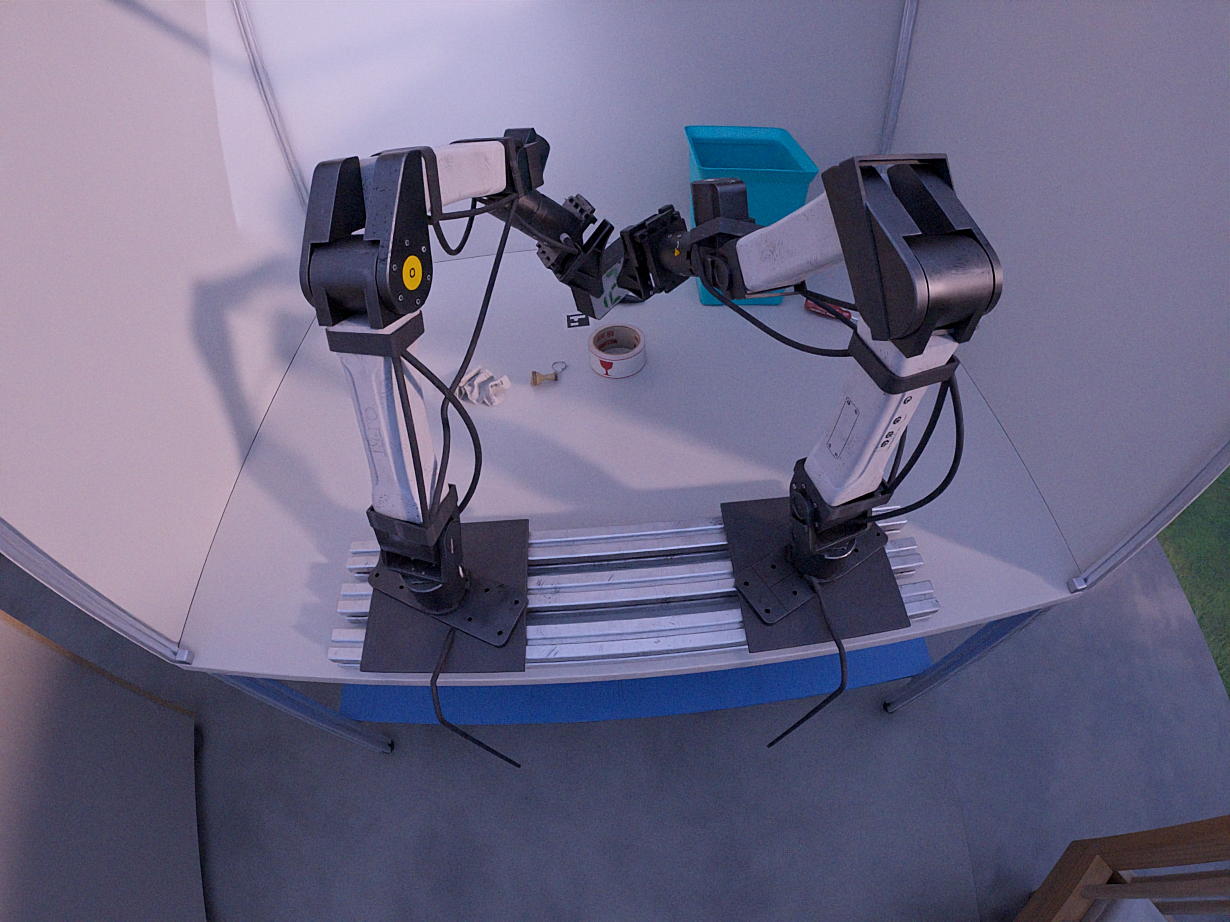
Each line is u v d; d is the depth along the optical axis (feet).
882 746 3.591
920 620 1.899
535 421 2.739
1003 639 2.453
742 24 2.658
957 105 2.382
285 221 3.106
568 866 3.213
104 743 2.518
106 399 1.676
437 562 1.671
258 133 2.670
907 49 2.650
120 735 2.710
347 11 2.379
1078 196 1.712
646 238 2.052
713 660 1.912
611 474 2.497
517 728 3.907
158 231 1.935
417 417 1.497
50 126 1.183
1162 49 1.028
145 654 4.221
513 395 2.873
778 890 2.995
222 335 2.505
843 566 1.891
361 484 2.535
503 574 2.023
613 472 2.504
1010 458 2.412
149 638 1.746
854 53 2.762
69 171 1.335
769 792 3.476
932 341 1.089
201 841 3.117
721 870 3.135
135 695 3.051
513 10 2.540
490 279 1.708
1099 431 1.826
